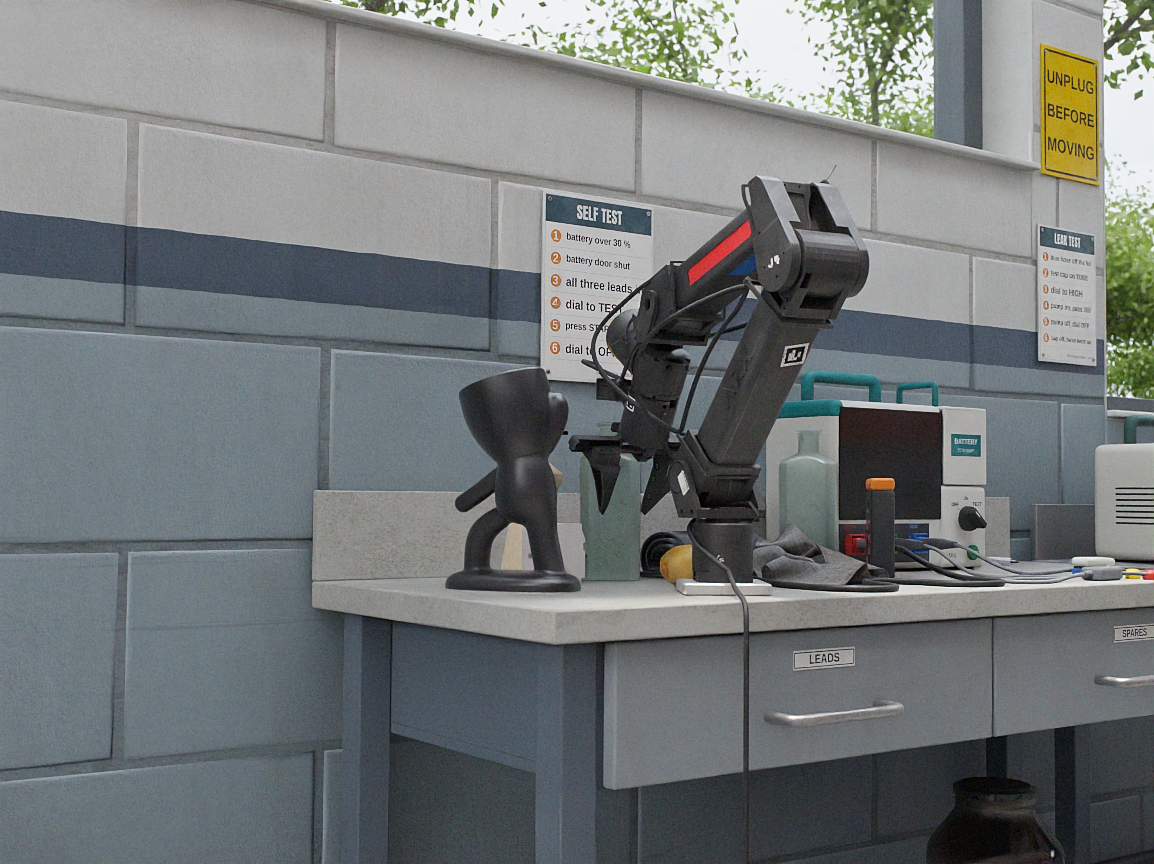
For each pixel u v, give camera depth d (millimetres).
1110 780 2468
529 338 1795
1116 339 39711
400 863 1667
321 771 1616
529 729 1366
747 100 1999
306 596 1610
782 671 1393
